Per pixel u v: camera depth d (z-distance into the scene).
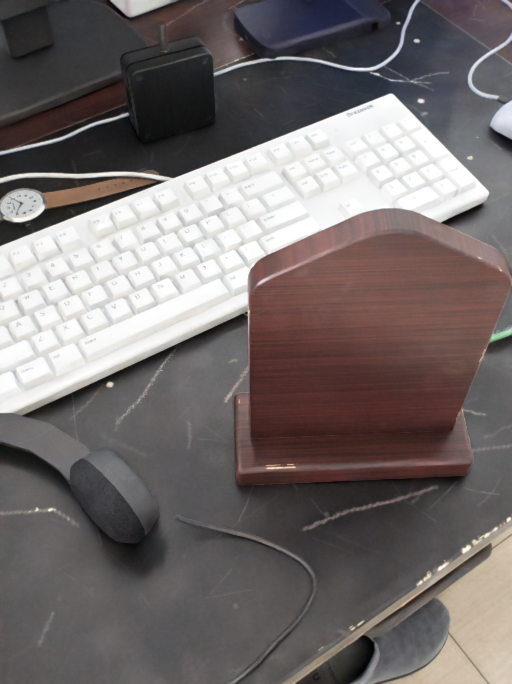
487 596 1.206
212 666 0.434
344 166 0.638
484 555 0.563
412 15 0.812
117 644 0.441
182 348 0.562
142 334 0.548
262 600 0.456
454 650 1.159
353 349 0.417
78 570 0.466
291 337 0.405
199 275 0.578
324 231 0.361
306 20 0.779
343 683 1.119
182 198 0.622
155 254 0.582
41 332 0.550
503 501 0.492
